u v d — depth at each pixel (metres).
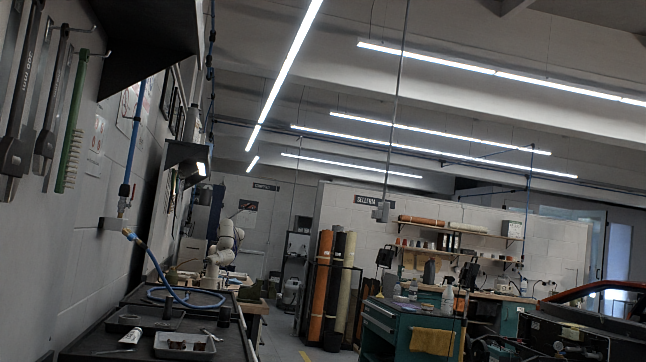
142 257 3.306
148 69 1.245
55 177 1.004
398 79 4.677
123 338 1.409
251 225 11.424
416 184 14.525
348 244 6.875
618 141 6.563
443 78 6.013
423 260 7.284
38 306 1.028
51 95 0.834
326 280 6.569
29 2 0.760
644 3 5.941
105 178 1.881
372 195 7.233
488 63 6.144
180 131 4.456
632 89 6.523
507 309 6.710
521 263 7.347
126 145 2.180
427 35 6.108
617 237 13.448
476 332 7.257
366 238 7.174
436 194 15.946
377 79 5.848
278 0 5.771
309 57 5.705
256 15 5.617
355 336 6.783
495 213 7.595
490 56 6.156
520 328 4.742
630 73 6.641
